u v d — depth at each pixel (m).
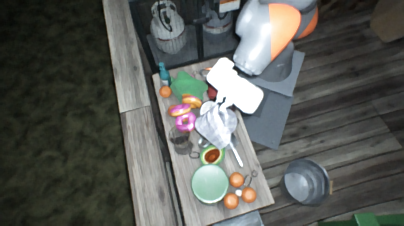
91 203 1.880
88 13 2.715
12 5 2.756
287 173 1.912
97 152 2.047
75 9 2.741
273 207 1.833
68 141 2.093
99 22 2.657
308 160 1.715
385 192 1.872
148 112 1.114
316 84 2.273
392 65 2.344
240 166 1.150
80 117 2.185
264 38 0.668
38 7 2.753
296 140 2.049
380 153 1.993
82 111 2.210
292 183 1.893
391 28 2.524
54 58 2.463
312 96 2.221
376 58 2.381
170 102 1.317
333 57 2.397
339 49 2.436
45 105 2.242
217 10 2.157
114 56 1.251
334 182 1.903
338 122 2.111
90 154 2.041
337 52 2.421
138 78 1.193
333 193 1.869
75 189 1.926
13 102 2.259
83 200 1.890
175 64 2.331
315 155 1.993
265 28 0.659
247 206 1.091
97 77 2.361
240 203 1.097
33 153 2.055
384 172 1.932
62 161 2.021
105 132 2.121
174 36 2.005
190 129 1.176
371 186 1.889
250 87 0.691
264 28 0.659
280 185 1.913
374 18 2.511
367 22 2.572
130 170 1.005
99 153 2.043
